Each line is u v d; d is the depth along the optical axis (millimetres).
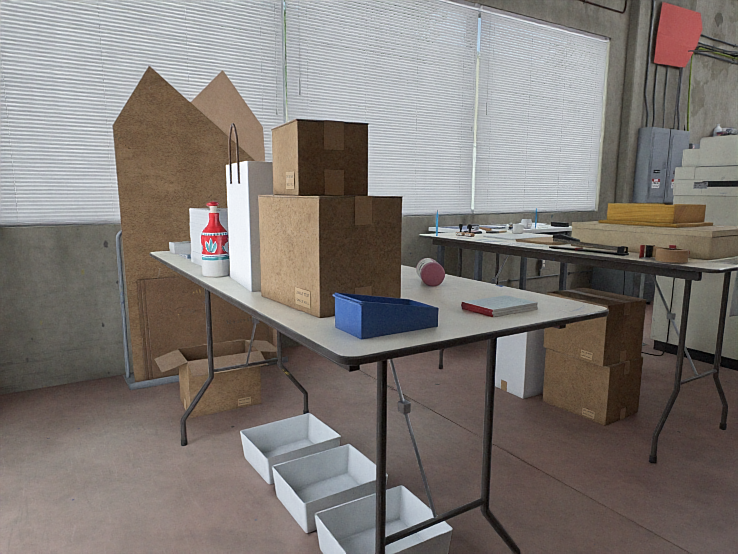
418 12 4171
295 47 3678
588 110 5427
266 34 3563
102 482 2116
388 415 2761
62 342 3147
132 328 3161
